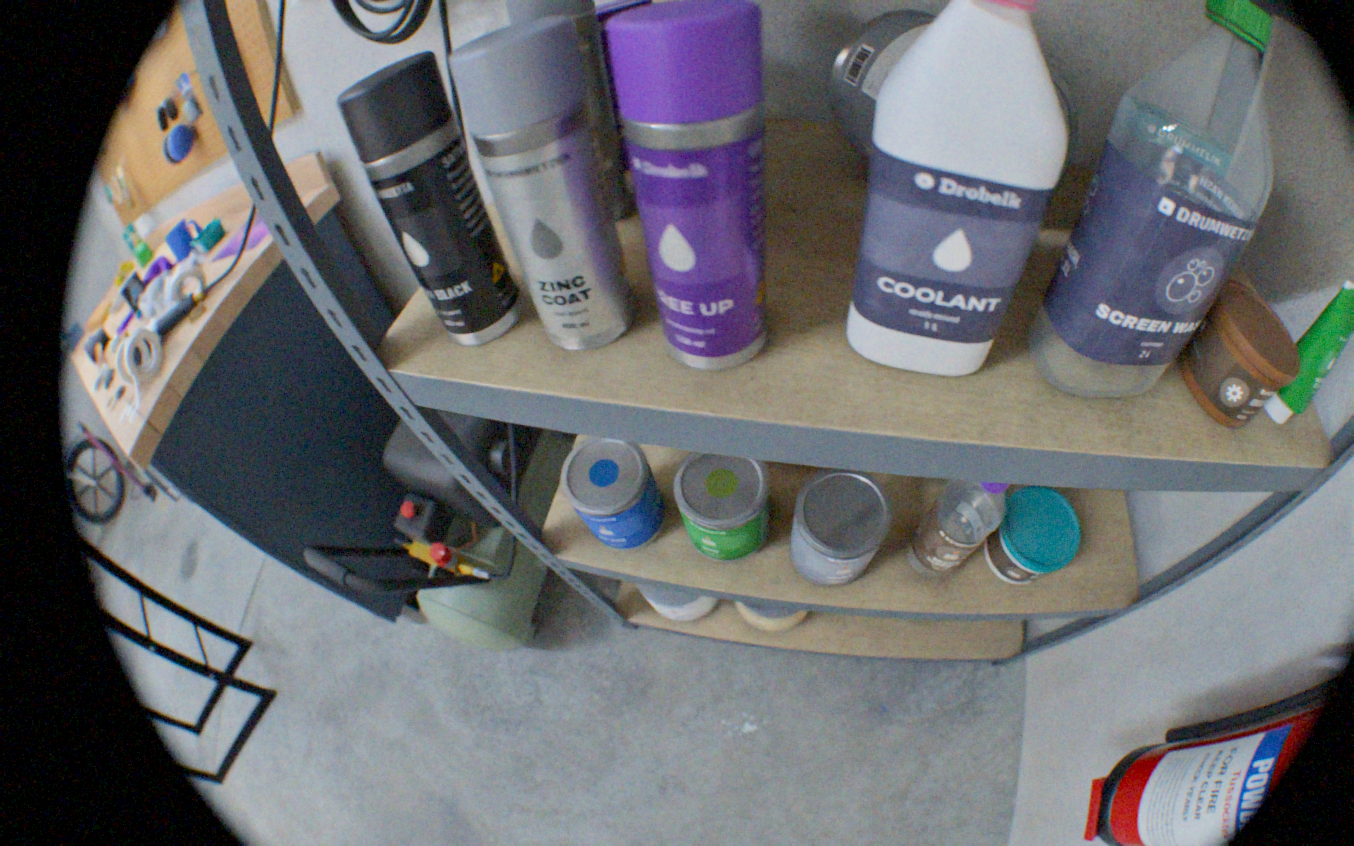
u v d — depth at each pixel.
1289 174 0.282
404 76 0.185
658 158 0.197
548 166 0.218
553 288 0.276
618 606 0.979
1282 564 0.284
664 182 0.206
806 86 0.521
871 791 0.771
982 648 0.865
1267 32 0.079
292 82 0.522
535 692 0.933
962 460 0.277
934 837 0.675
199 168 0.637
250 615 0.945
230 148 0.159
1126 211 0.182
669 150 0.193
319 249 0.261
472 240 0.277
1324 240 0.240
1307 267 0.278
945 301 0.245
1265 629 0.277
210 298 0.487
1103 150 0.191
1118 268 0.202
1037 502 0.555
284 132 0.609
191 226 0.781
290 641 0.923
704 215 0.218
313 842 0.520
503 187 0.223
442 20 0.419
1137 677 0.508
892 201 0.215
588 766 0.827
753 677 0.960
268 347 0.603
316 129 0.610
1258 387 0.207
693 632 0.941
